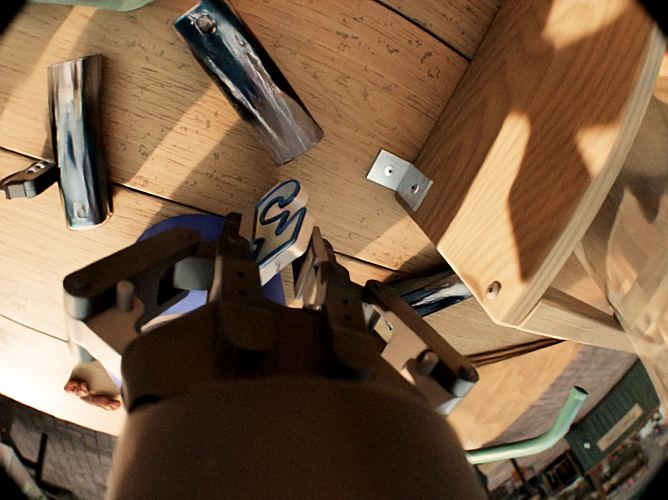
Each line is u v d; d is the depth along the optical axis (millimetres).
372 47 177
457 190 177
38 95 137
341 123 198
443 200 185
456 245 168
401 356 124
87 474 1999
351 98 191
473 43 184
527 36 147
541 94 135
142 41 145
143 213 197
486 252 149
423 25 174
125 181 184
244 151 194
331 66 179
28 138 148
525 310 135
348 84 186
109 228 196
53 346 231
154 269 99
